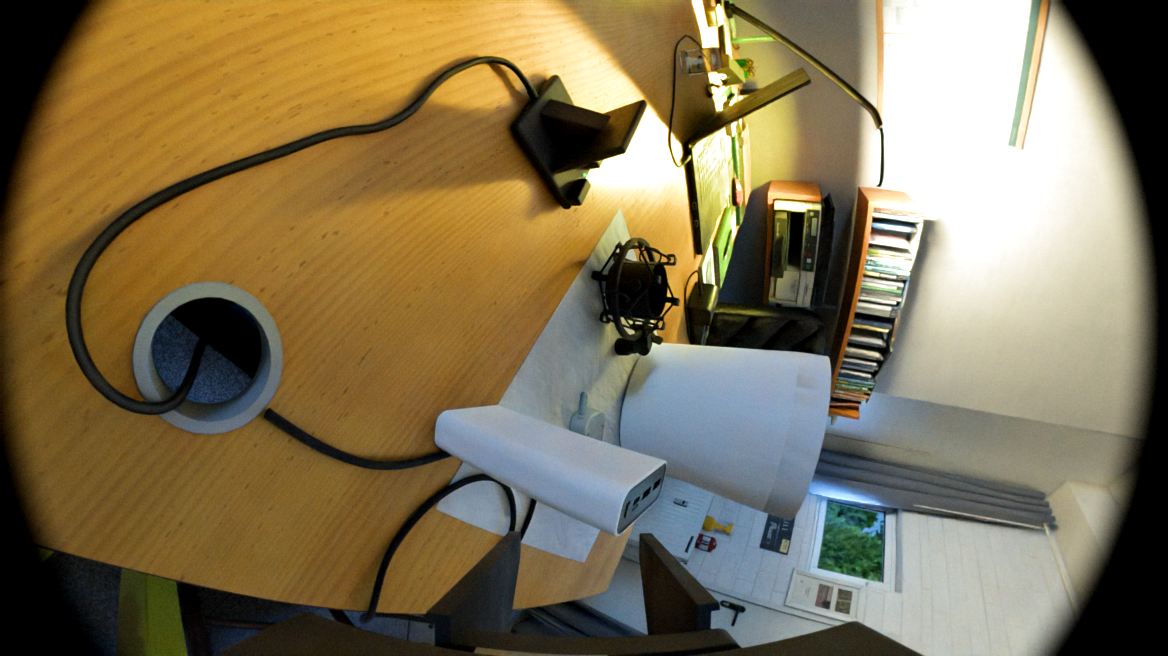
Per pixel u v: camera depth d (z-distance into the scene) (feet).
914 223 3.378
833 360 5.002
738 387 1.447
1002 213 2.857
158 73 0.250
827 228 3.800
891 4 2.491
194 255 0.353
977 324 3.670
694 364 1.634
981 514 4.686
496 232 0.886
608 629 5.466
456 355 0.836
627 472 0.624
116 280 0.265
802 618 4.964
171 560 0.317
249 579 0.424
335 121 0.496
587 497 0.573
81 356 0.219
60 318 0.211
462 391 0.867
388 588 0.700
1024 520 4.089
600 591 2.034
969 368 3.997
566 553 1.494
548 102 0.896
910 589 4.511
